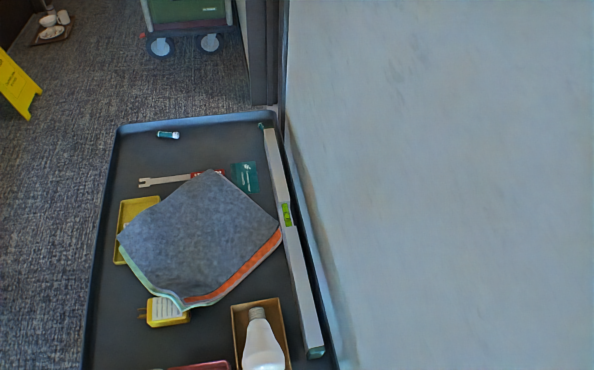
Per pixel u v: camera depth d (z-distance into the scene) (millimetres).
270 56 1741
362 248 389
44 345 1101
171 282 520
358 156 365
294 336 494
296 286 493
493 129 166
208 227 590
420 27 218
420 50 222
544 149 136
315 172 582
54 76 2113
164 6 1913
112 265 547
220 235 581
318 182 569
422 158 238
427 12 207
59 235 1389
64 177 1589
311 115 559
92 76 2120
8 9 2302
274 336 490
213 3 1971
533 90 137
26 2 2574
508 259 165
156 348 470
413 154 250
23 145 1709
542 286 143
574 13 111
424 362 266
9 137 1742
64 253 1338
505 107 156
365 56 313
